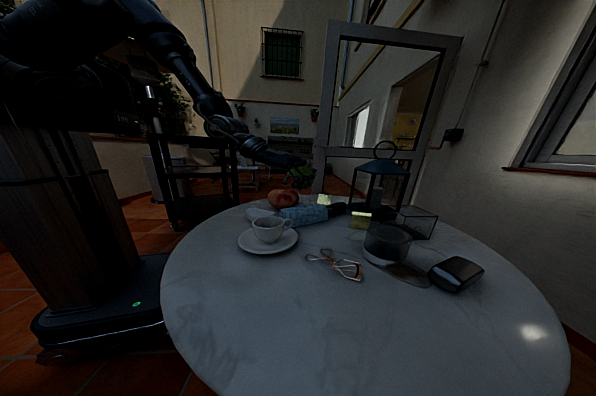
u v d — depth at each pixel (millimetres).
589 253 689
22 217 437
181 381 549
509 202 954
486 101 1099
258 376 137
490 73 1084
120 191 2087
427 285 243
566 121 820
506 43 1007
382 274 261
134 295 633
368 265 281
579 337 698
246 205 546
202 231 366
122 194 2113
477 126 1146
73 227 522
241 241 312
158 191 2134
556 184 785
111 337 560
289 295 215
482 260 310
